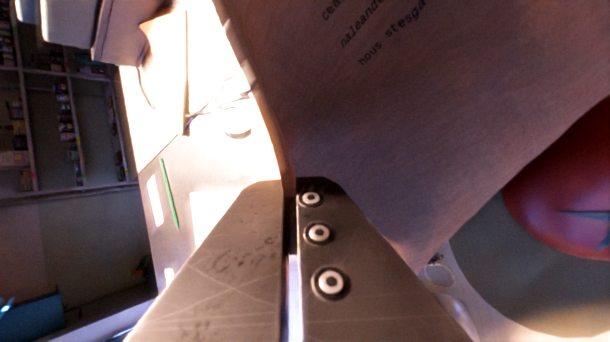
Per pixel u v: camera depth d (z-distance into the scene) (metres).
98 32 0.496
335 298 0.057
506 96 0.082
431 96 0.092
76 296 2.606
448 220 0.110
